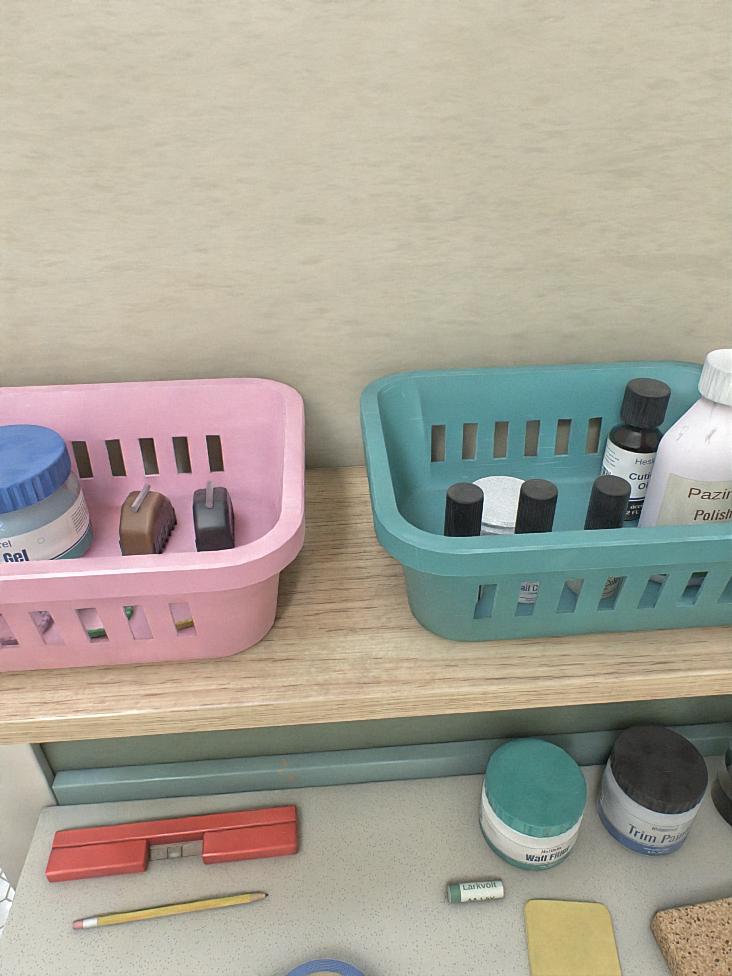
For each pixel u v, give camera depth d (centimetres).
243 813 69.3
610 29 38.9
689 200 44.5
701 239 46.0
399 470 48.8
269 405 46.3
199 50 38.0
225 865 66.9
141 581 31.7
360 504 49.7
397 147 41.5
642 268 46.8
